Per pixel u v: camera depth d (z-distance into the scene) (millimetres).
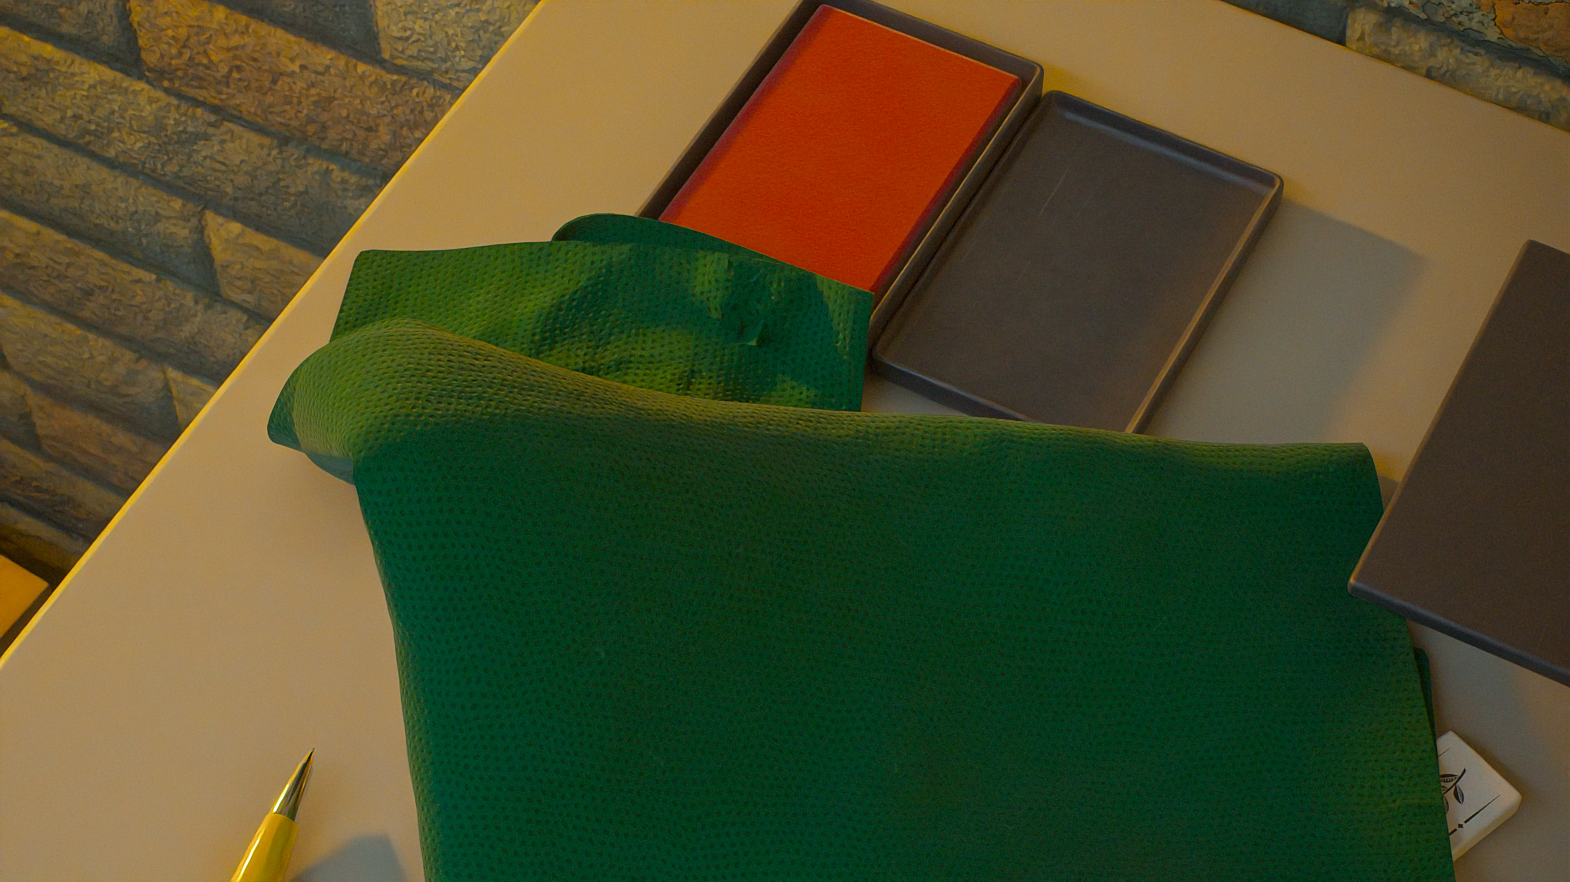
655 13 900
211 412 818
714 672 718
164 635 777
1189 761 739
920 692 735
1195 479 777
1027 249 841
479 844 697
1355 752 738
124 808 748
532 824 699
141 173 1376
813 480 747
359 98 1241
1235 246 840
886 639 738
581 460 708
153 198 1380
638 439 723
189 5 1253
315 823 744
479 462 697
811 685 728
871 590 741
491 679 695
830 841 711
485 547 694
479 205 858
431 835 701
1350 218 849
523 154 869
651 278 823
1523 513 745
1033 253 840
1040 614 750
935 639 743
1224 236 842
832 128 853
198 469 807
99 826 745
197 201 1367
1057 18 896
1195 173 856
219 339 1442
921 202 837
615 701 705
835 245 828
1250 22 894
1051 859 716
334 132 1268
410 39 1195
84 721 762
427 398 706
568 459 706
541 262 830
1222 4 899
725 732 718
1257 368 819
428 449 696
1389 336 825
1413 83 879
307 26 1225
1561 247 842
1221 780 736
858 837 712
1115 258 838
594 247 828
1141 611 756
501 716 696
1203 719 745
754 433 748
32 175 1418
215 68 1277
